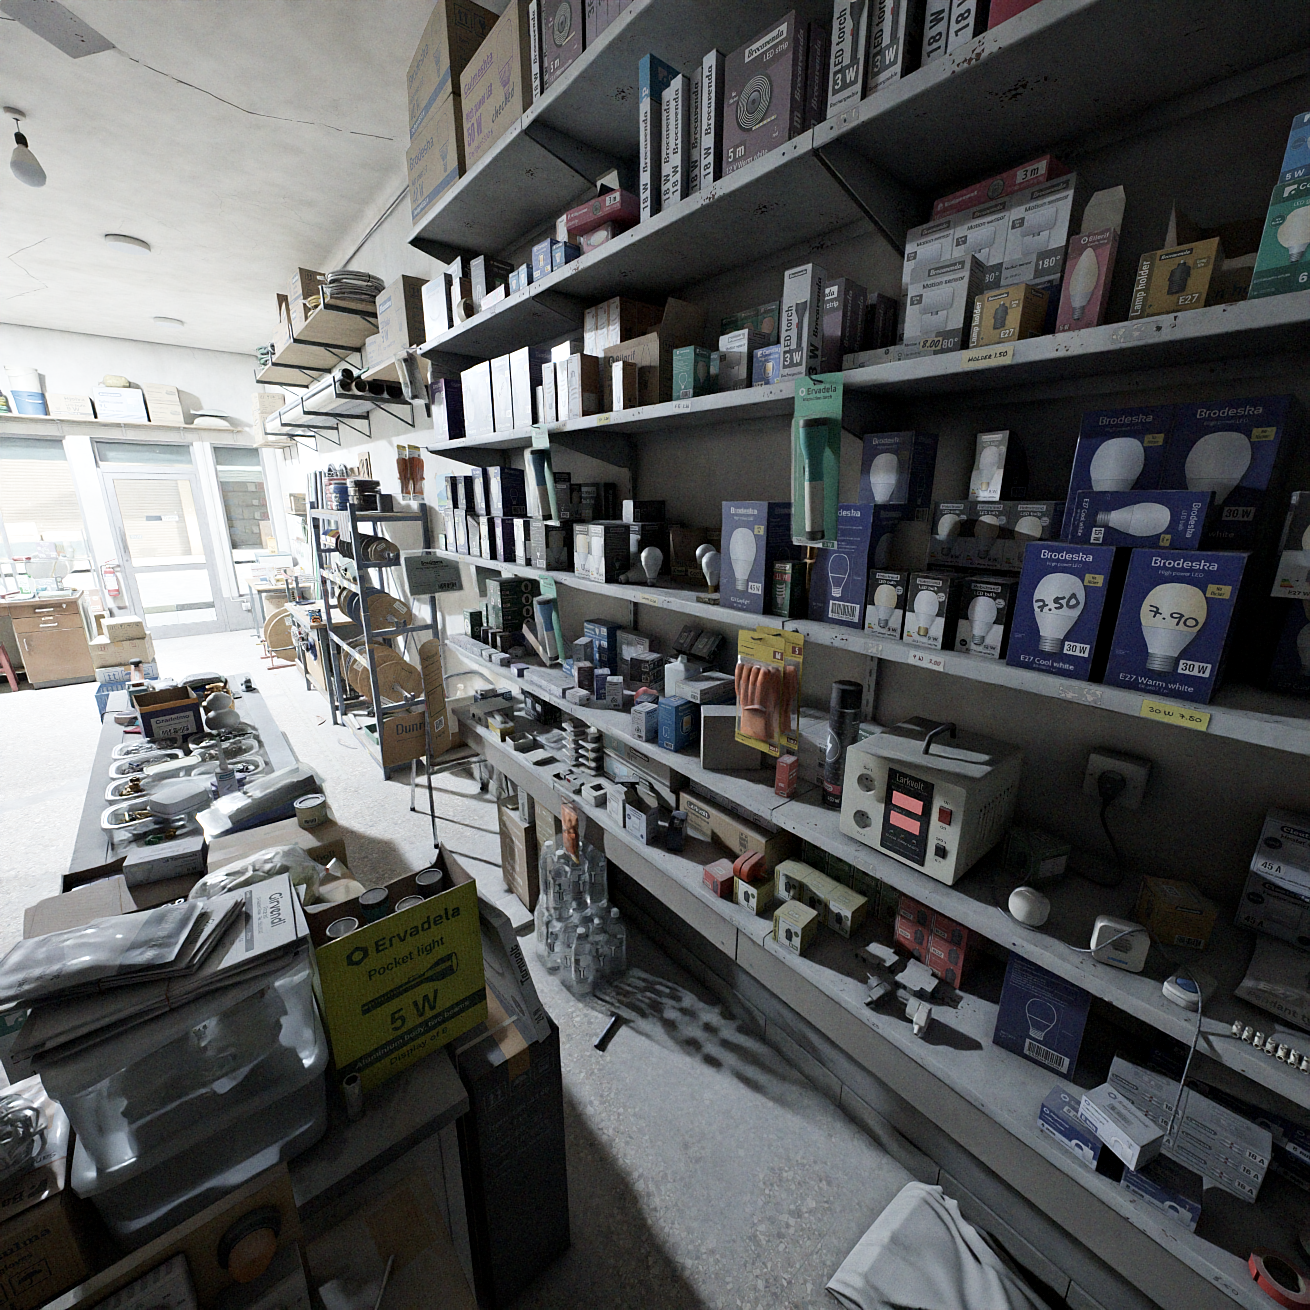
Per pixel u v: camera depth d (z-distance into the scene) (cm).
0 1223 71.6
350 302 322.6
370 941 99.2
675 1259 144.5
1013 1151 101.1
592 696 201.8
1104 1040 112.7
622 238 136.2
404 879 118.2
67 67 242.9
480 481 229.3
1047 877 104.7
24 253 433.5
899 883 107.6
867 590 109.6
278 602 726.7
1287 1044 74.7
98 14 215.9
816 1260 144.5
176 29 222.6
